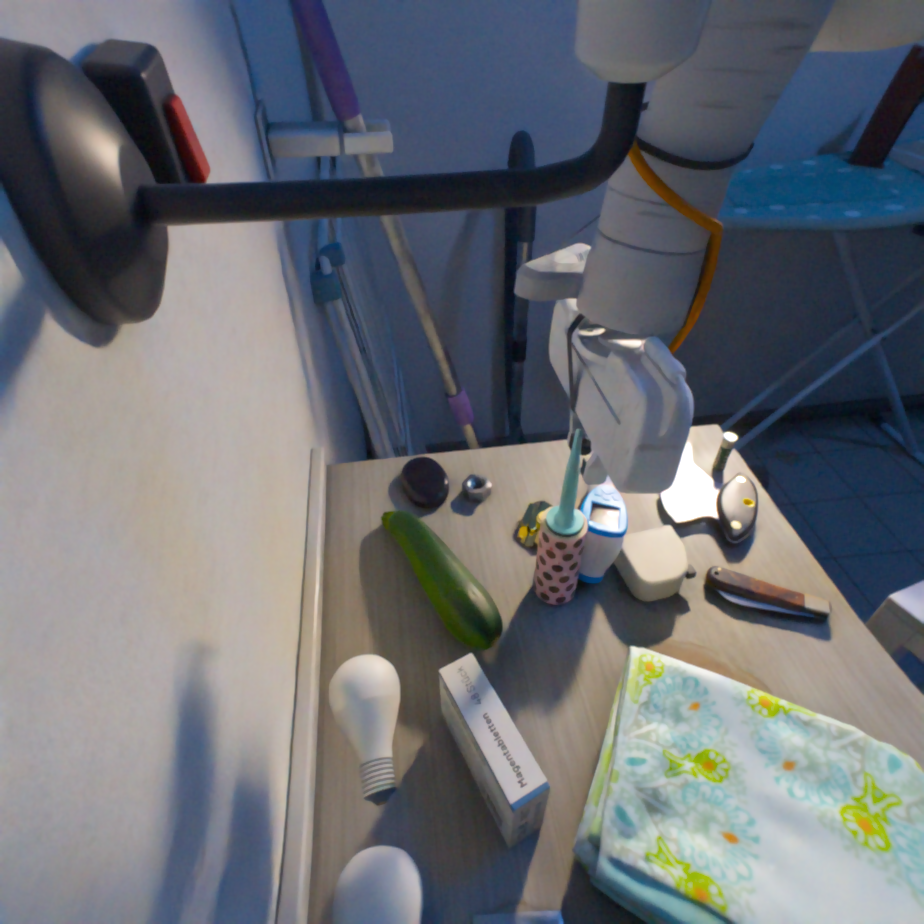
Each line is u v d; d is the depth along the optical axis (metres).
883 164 1.433
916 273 1.627
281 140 0.645
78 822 0.202
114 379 0.245
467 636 0.551
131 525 0.246
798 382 2.077
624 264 0.384
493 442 2.045
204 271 0.383
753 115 0.333
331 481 0.742
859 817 0.447
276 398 0.566
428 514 0.701
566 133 1.440
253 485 0.446
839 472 1.996
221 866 0.321
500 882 0.451
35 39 0.236
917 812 0.456
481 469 0.755
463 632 0.552
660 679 0.511
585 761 0.507
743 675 0.561
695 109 0.327
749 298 1.822
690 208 0.349
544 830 0.473
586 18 0.212
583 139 1.454
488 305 1.709
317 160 1.335
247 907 0.362
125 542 0.240
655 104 0.332
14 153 0.194
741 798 0.454
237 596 0.380
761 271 1.766
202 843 0.297
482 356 1.821
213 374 0.377
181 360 0.323
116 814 0.222
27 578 0.181
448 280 1.641
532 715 0.534
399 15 1.254
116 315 0.230
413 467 0.734
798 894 0.416
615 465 0.407
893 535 1.811
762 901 0.411
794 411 2.147
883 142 1.415
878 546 1.782
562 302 0.492
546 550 0.565
